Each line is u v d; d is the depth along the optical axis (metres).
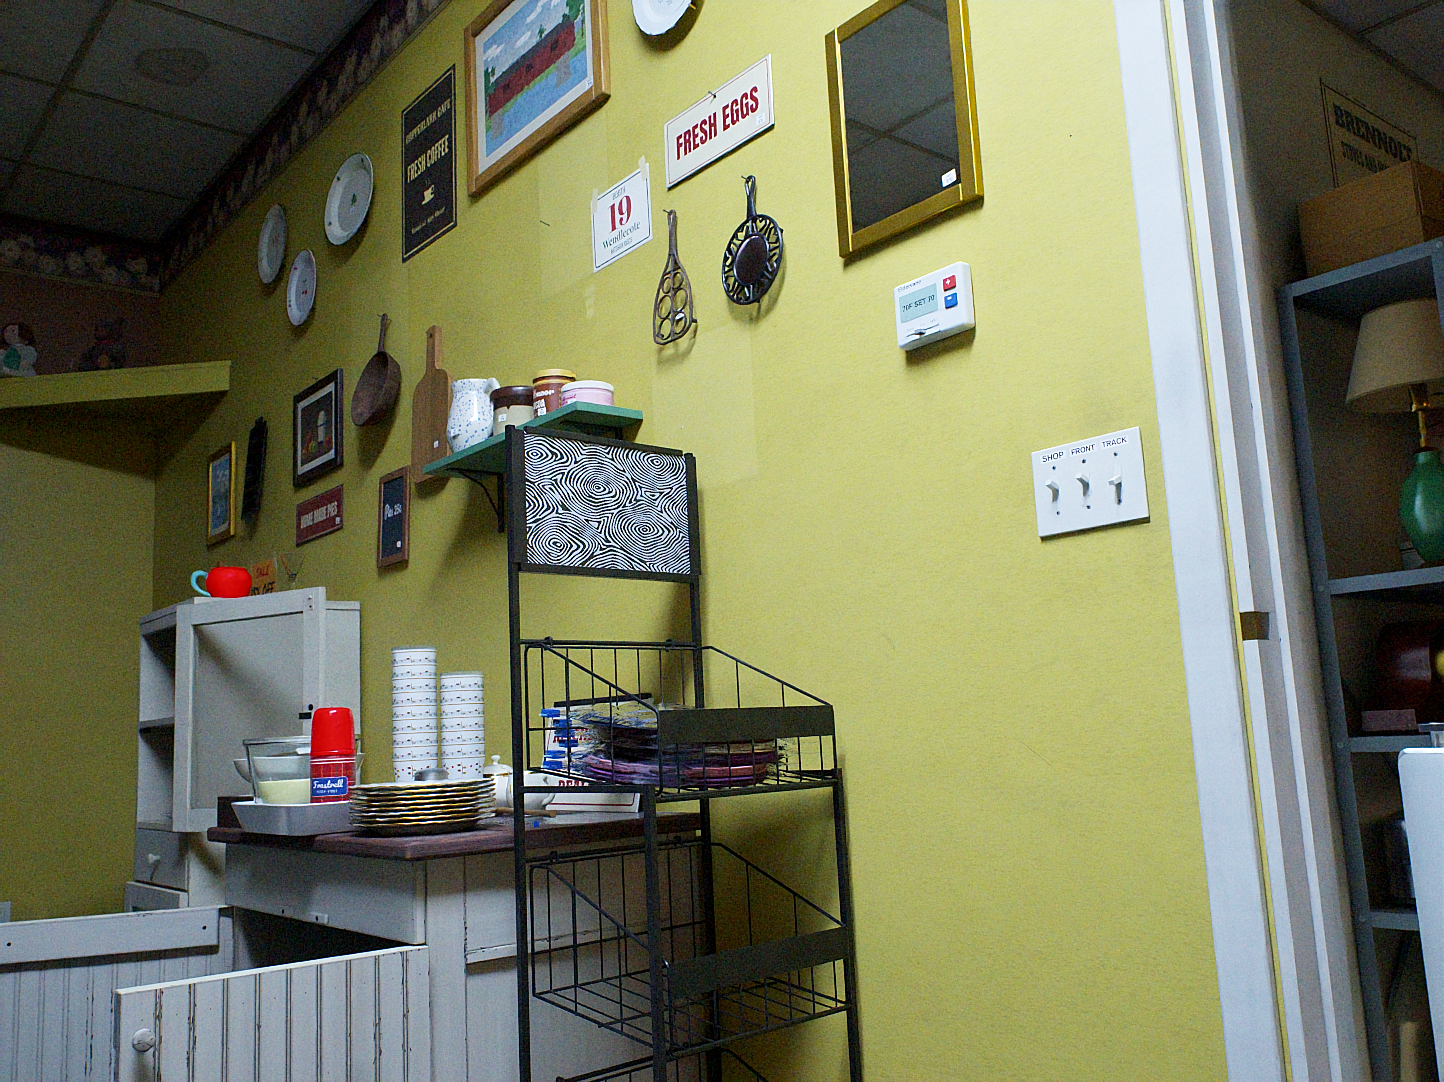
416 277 3.173
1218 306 1.474
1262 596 1.434
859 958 1.852
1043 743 1.625
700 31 2.301
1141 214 1.546
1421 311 2.577
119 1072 1.526
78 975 2.324
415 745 2.210
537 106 2.733
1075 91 1.650
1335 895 1.436
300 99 3.897
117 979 2.341
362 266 3.443
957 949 1.713
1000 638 1.689
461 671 2.859
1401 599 2.863
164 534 4.746
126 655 4.728
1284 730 1.420
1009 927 1.649
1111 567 1.564
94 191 4.564
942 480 1.785
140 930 2.349
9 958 2.282
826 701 1.939
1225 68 1.554
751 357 2.130
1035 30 1.707
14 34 3.565
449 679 2.264
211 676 3.024
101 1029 2.321
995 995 1.659
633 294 2.417
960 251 1.786
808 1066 1.920
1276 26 2.941
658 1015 1.577
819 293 2.009
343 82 3.631
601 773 1.742
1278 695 1.423
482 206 2.920
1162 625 1.504
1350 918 2.484
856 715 1.888
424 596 3.027
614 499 2.037
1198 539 1.460
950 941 1.723
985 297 1.746
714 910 2.116
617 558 2.023
